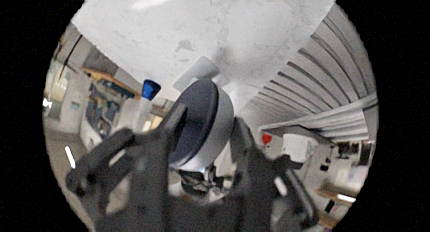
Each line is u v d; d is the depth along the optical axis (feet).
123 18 0.290
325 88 0.361
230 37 0.388
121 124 3.632
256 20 0.255
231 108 0.314
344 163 1.094
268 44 0.339
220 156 3.371
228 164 3.338
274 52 0.364
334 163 1.645
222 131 0.270
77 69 2.316
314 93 0.463
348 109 0.245
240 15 0.260
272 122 1.402
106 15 0.201
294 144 1.058
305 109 0.659
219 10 0.263
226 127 0.280
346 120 0.274
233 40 0.400
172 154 0.303
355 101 0.170
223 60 0.572
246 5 0.209
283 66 0.412
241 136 0.222
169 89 1.649
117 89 2.517
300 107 0.677
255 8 0.207
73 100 2.650
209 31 0.387
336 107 0.372
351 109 0.216
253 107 1.140
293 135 1.097
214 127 0.252
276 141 3.435
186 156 0.246
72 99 2.527
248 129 0.275
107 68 2.125
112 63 2.146
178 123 0.223
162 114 9.716
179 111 0.252
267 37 0.308
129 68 1.169
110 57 0.881
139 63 0.931
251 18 0.256
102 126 2.606
